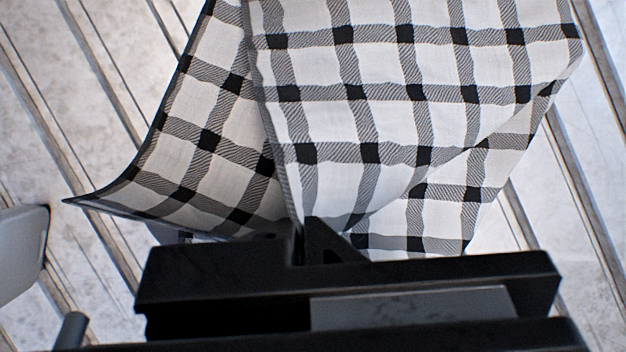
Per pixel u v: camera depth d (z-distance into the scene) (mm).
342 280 103
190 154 222
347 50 205
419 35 216
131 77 237
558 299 273
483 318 97
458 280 101
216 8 223
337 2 211
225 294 101
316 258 143
